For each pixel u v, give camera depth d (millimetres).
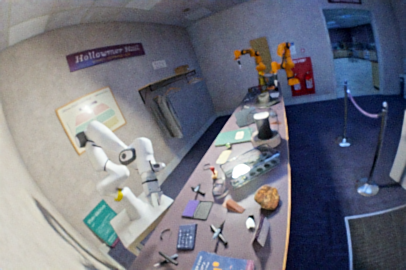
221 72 4222
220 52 3909
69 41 1244
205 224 645
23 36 522
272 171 803
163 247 584
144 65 2510
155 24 2731
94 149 827
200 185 904
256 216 599
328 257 858
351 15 4250
